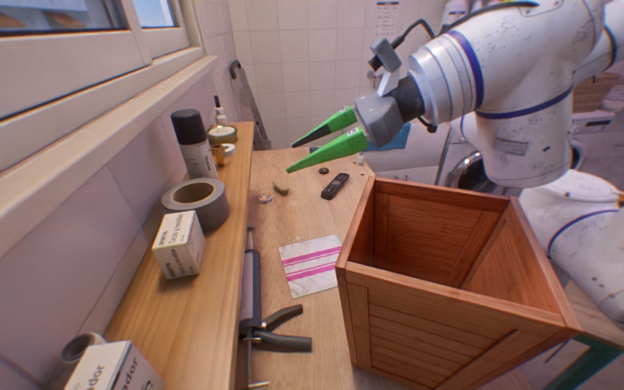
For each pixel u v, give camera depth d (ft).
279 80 6.373
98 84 1.096
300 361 1.706
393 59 0.982
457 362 1.220
